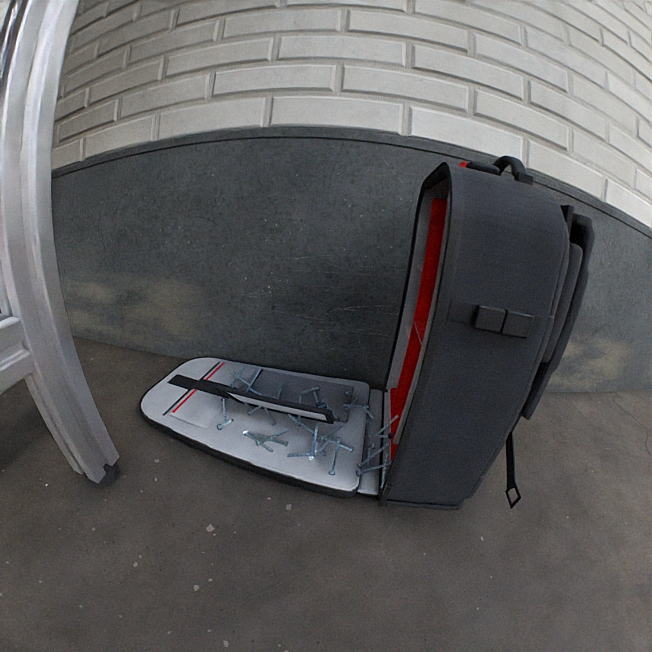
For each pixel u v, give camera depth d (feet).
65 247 1.463
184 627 0.371
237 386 1.348
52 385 0.525
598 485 0.749
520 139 1.008
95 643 0.230
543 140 0.986
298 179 1.236
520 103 0.928
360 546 0.692
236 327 1.575
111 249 1.447
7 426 0.754
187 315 1.576
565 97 0.835
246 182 1.256
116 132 1.146
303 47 0.943
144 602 0.399
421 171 1.162
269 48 0.952
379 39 0.896
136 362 1.570
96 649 0.216
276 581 0.560
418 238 1.124
